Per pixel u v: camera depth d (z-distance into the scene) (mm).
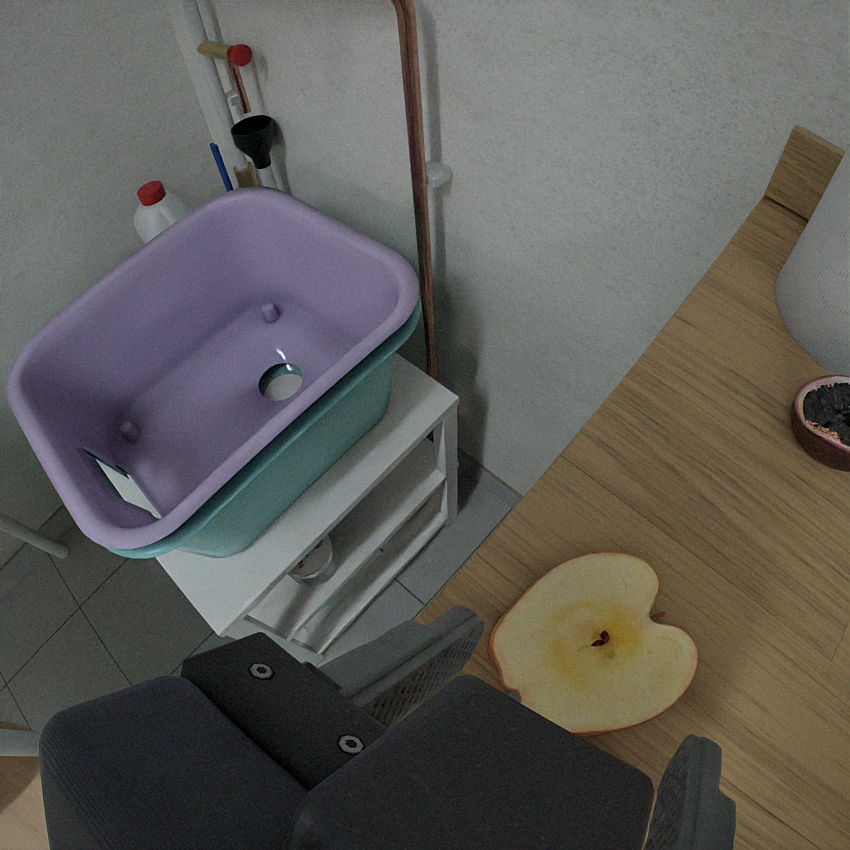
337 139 671
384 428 739
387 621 1076
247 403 737
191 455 701
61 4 540
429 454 953
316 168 761
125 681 1023
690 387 252
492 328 757
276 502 632
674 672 185
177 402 746
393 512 904
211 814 54
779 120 292
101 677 1027
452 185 593
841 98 247
